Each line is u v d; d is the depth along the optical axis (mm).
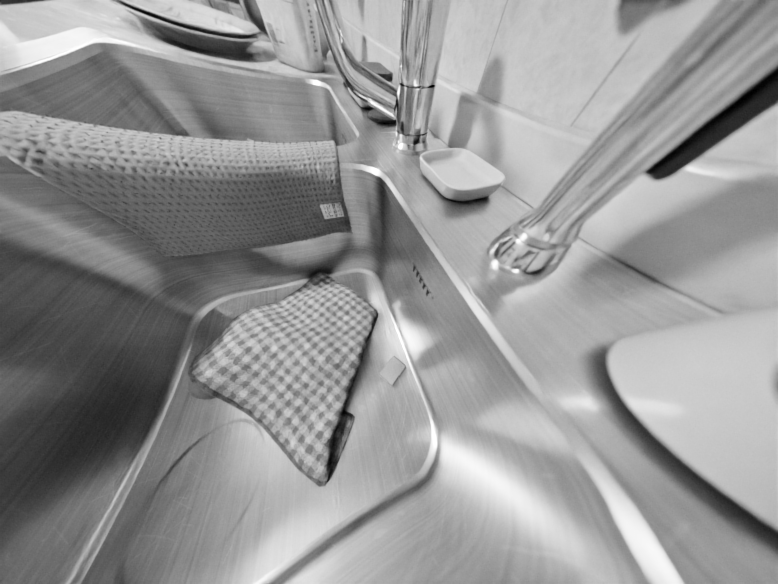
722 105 79
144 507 206
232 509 201
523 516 110
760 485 70
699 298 132
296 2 448
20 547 176
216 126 472
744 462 70
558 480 96
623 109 88
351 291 324
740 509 80
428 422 241
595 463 83
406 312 260
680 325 89
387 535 162
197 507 203
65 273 217
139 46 405
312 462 204
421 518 163
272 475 212
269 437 229
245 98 455
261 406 224
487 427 140
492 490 133
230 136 487
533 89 199
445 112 284
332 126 499
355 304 302
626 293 131
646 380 84
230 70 431
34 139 188
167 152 203
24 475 179
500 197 202
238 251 283
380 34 469
